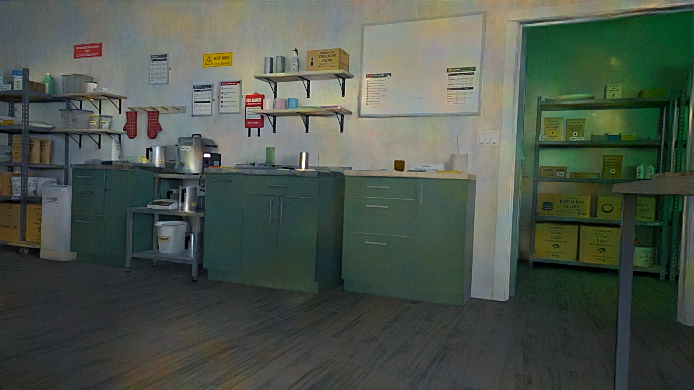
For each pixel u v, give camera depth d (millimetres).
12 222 4892
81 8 5133
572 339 2668
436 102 3664
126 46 4899
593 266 4913
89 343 2314
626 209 1777
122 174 4109
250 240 3616
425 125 3715
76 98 5018
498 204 3501
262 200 3572
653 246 5105
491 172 3529
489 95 3529
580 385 2042
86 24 5109
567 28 5414
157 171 4300
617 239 4889
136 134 4791
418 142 3738
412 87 3736
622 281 1784
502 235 3492
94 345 2289
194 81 4575
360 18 3915
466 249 3278
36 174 5436
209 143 4192
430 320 2915
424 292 3381
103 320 2680
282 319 2812
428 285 3305
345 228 3541
